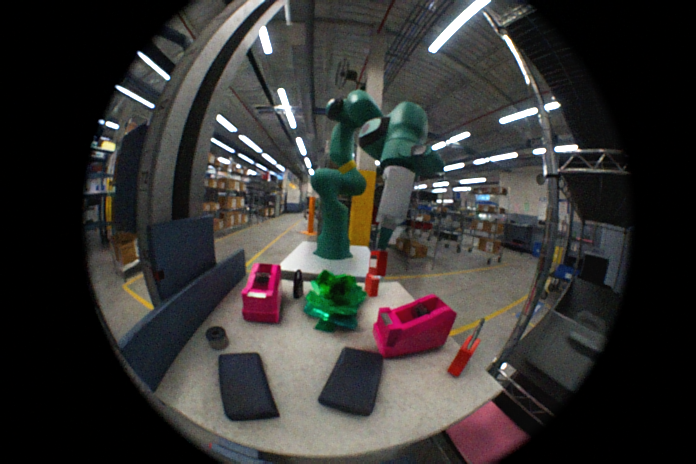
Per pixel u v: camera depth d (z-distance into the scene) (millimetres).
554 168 126
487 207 2891
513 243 3779
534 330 216
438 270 2267
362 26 1525
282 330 208
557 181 128
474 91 3184
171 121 93
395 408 99
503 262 2681
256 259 1962
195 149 164
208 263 212
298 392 110
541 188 3094
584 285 161
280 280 291
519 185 3970
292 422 70
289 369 140
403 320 226
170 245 122
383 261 290
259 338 177
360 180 724
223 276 245
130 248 538
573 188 179
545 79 157
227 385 76
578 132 213
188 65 73
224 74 156
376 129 335
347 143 694
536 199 3313
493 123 4367
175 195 156
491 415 162
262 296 214
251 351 149
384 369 158
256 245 2554
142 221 90
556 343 91
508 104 2226
